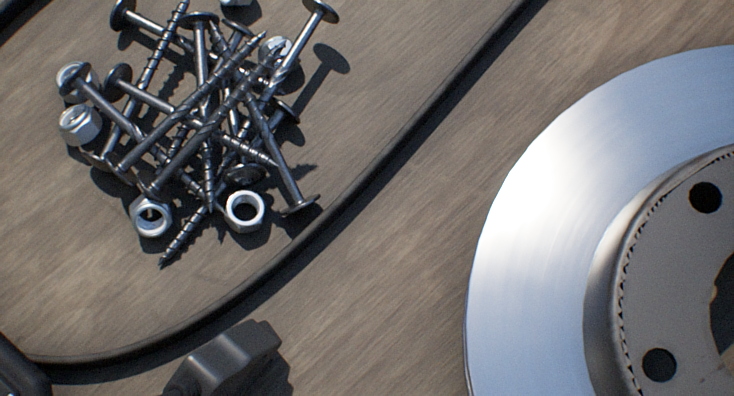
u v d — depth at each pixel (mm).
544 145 626
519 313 600
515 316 600
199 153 633
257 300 632
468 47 674
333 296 632
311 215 645
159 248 640
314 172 652
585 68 670
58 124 645
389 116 662
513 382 590
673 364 620
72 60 673
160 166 644
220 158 655
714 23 677
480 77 668
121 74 645
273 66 605
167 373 620
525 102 664
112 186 651
